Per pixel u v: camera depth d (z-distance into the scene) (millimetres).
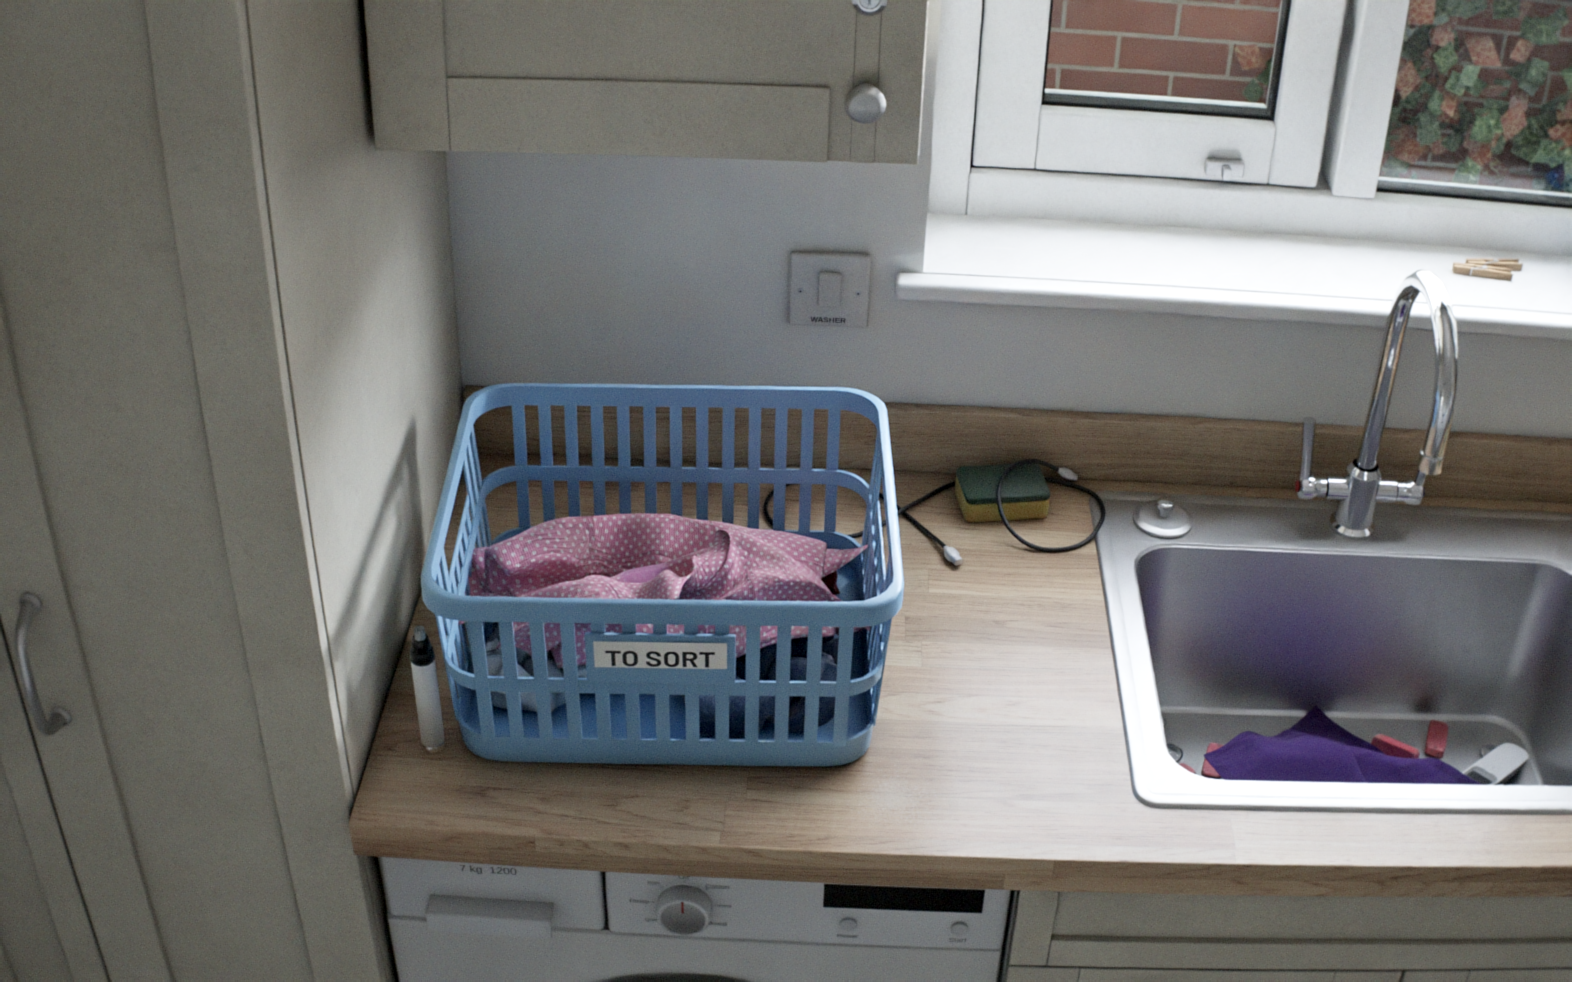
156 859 1702
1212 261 2038
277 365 1377
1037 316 2015
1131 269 2013
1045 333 2027
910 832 1642
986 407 2077
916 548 1992
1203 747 2073
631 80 1555
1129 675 1823
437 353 1942
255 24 1253
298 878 1695
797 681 1639
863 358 2053
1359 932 1734
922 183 1930
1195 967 1754
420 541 1902
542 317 2035
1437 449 1749
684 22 1525
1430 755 2063
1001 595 1929
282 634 1526
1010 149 2072
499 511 2023
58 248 1332
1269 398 2064
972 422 2072
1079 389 2066
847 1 1511
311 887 1701
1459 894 1635
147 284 1348
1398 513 2072
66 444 1433
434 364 1930
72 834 1678
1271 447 2077
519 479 1908
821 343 2044
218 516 1469
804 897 1718
